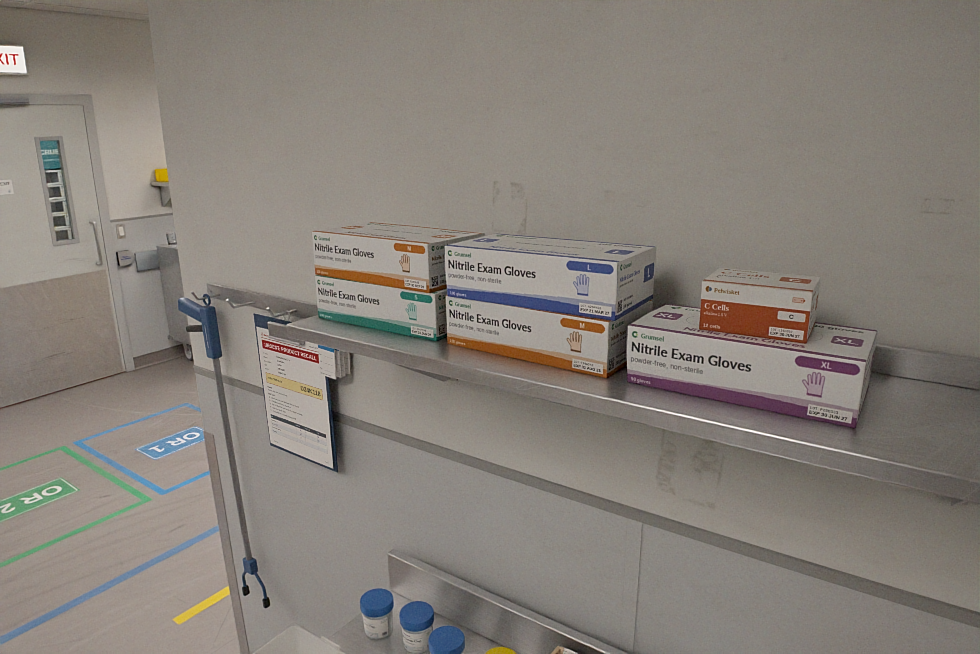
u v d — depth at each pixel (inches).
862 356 24.23
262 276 56.24
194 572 110.52
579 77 35.50
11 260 176.69
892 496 31.23
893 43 26.92
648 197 34.90
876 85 27.67
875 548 32.25
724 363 26.66
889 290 29.29
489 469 46.04
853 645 33.97
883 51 27.21
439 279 35.42
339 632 48.20
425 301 35.47
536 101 37.34
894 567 31.90
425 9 40.18
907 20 26.42
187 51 55.15
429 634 45.81
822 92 28.96
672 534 38.87
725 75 31.18
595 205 36.79
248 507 67.05
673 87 32.75
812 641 35.27
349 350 36.74
